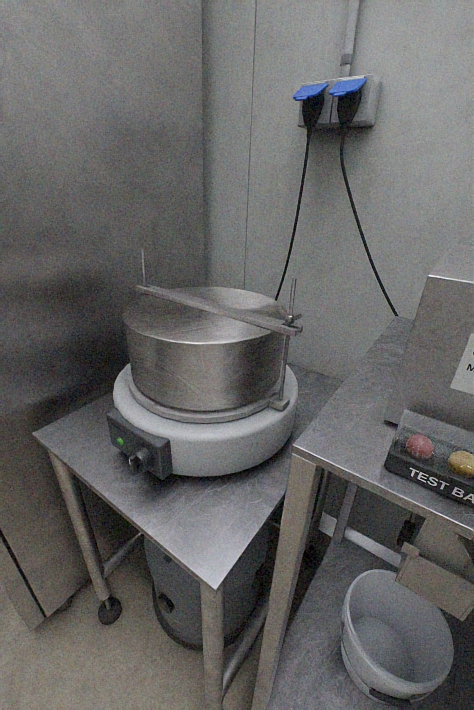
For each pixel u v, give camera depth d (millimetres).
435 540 622
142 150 711
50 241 611
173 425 528
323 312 887
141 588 1055
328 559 994
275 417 558
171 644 924
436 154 624
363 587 797
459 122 587
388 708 697
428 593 547
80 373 750
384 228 726
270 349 536
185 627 846
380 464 320
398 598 796
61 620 964
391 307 718
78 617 973
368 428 369
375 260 761
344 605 727
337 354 909
